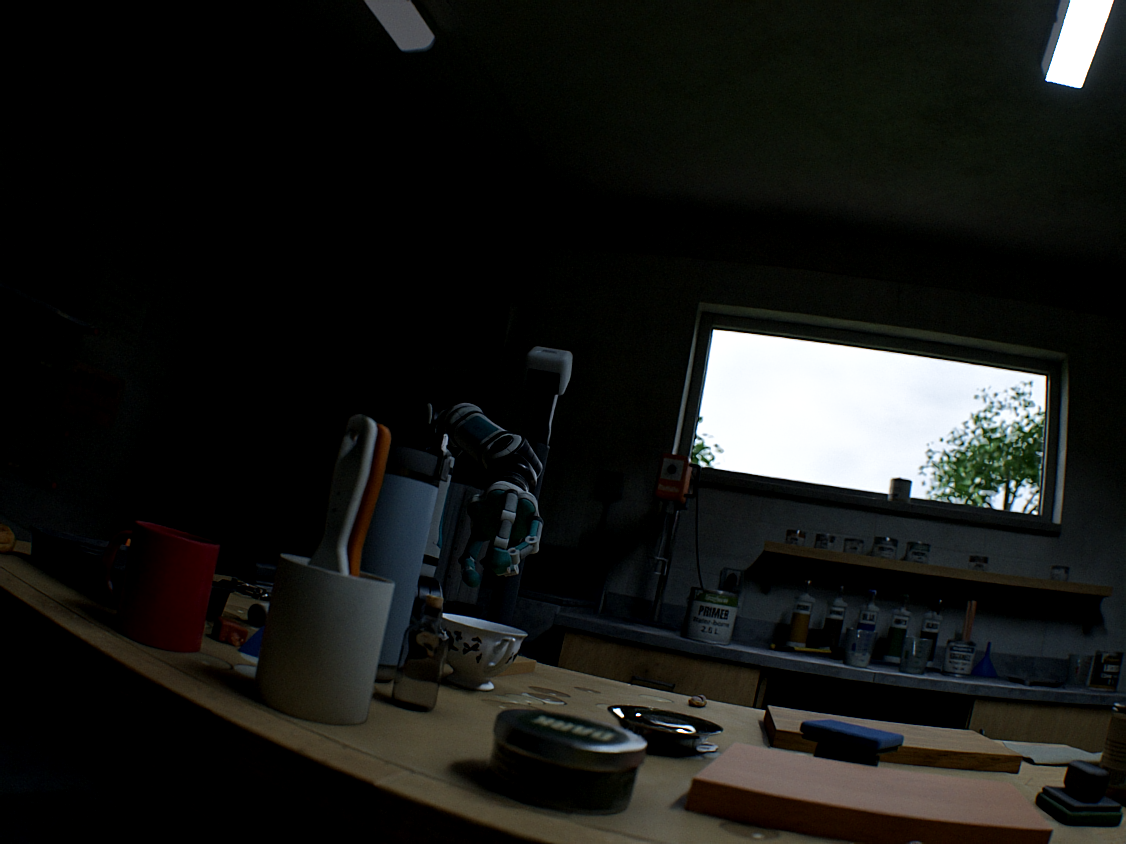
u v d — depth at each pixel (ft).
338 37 7.696
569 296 10.648
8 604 1.721
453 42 7.539
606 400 10.084
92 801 5.454
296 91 8.981
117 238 8.724
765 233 10.008
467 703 2.257
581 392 10.220
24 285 7.415
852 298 9.407
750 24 6.278
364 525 1.836
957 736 2.524
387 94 8.798
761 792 1.434
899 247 9.367
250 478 11.543
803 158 8.263
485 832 1.196
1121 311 8.104
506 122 9.014
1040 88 5.644
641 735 2.072
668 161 9.124
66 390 8.280
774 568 8.864
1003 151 6.814
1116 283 8.207
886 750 1.935
